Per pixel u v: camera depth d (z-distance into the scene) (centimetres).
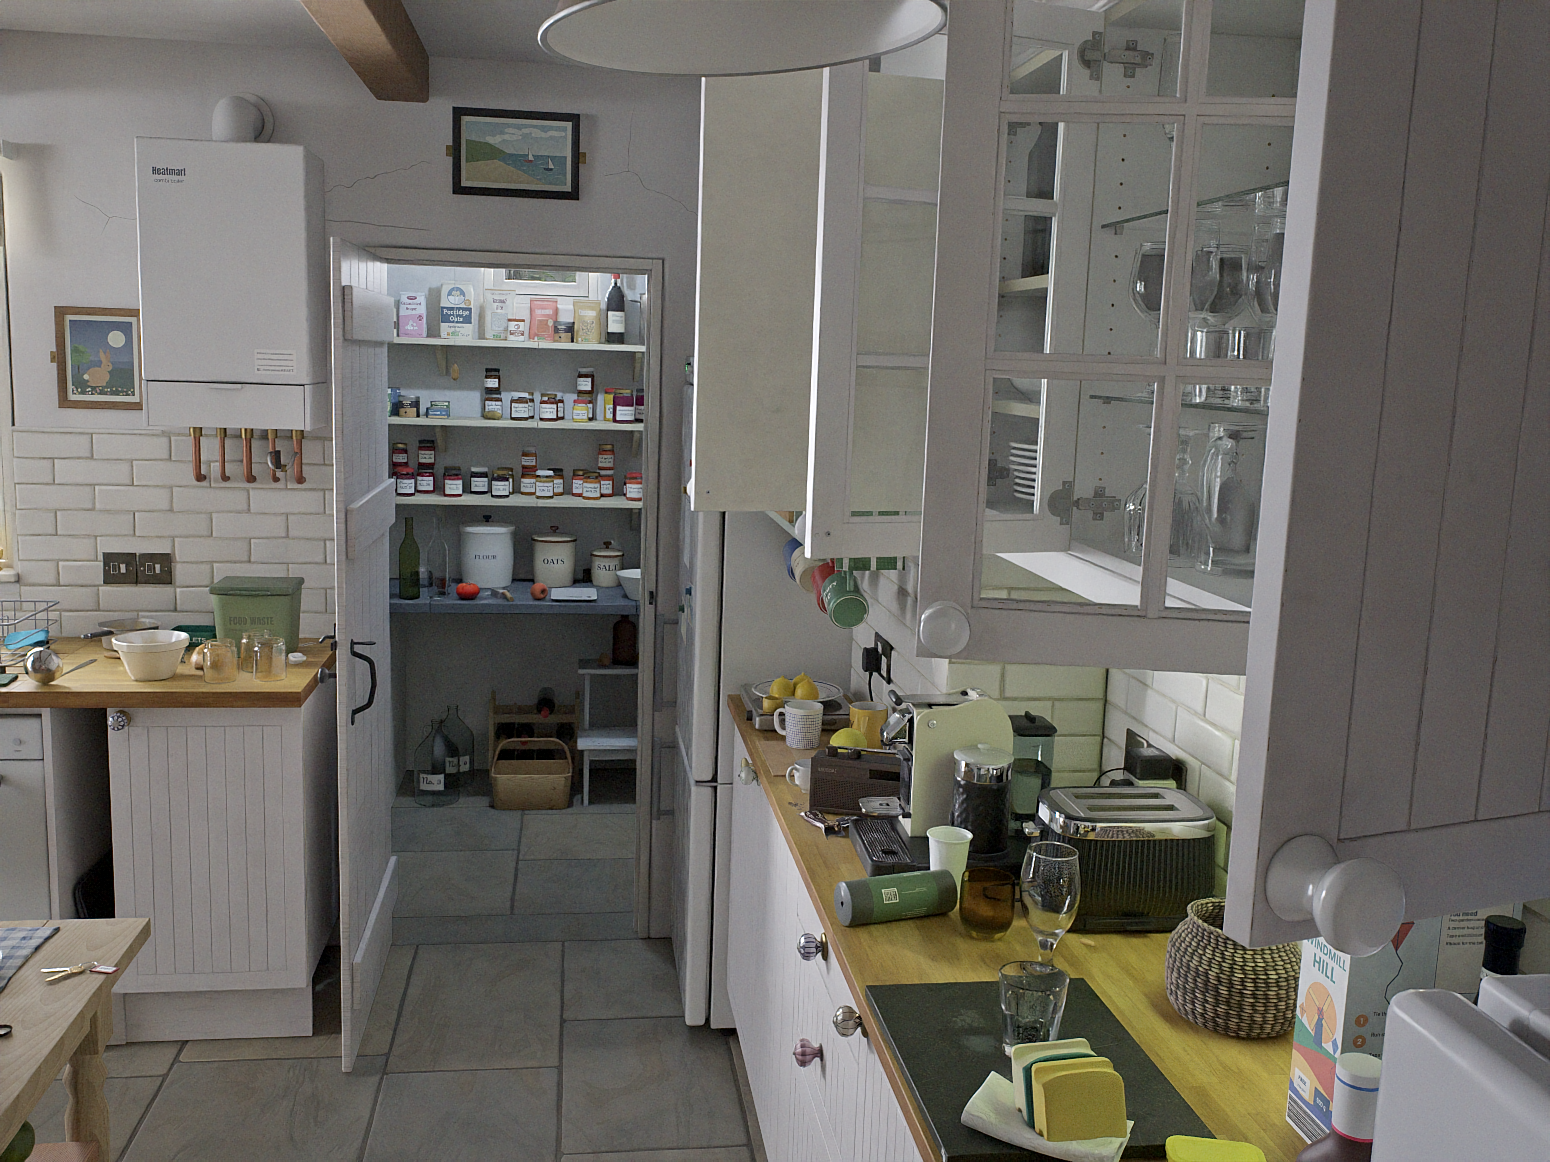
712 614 331.5
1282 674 59.3
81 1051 220.3
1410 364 59.5
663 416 386.6
